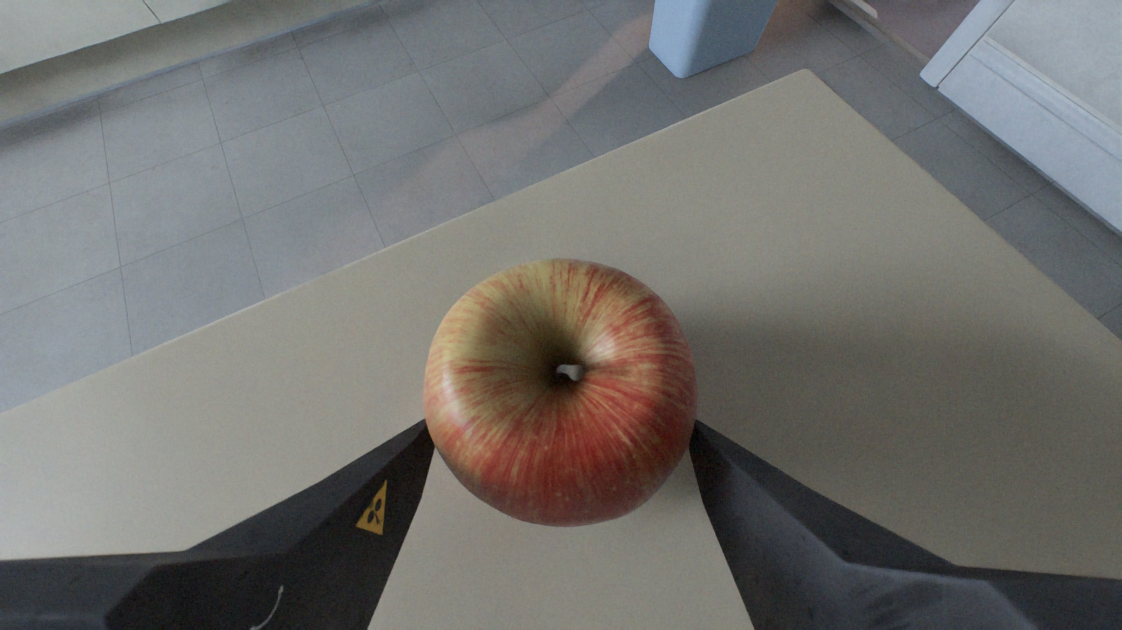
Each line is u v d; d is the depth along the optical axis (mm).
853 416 156
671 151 208
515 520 145
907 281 177
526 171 1169
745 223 191
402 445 104
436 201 1135
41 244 1111
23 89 1246
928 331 168
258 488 151
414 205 1132
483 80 1316
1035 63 1062
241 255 1082
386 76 1333
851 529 73
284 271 1060
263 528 73
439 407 99
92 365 973
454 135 1228
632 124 1228
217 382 167
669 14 1200
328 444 157
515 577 138
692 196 197
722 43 1241
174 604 50
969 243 184
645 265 183
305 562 72
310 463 154
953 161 1147
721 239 188
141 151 1232
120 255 1091
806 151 206
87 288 1055
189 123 1272
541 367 108
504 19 1431
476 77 1322
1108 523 140
